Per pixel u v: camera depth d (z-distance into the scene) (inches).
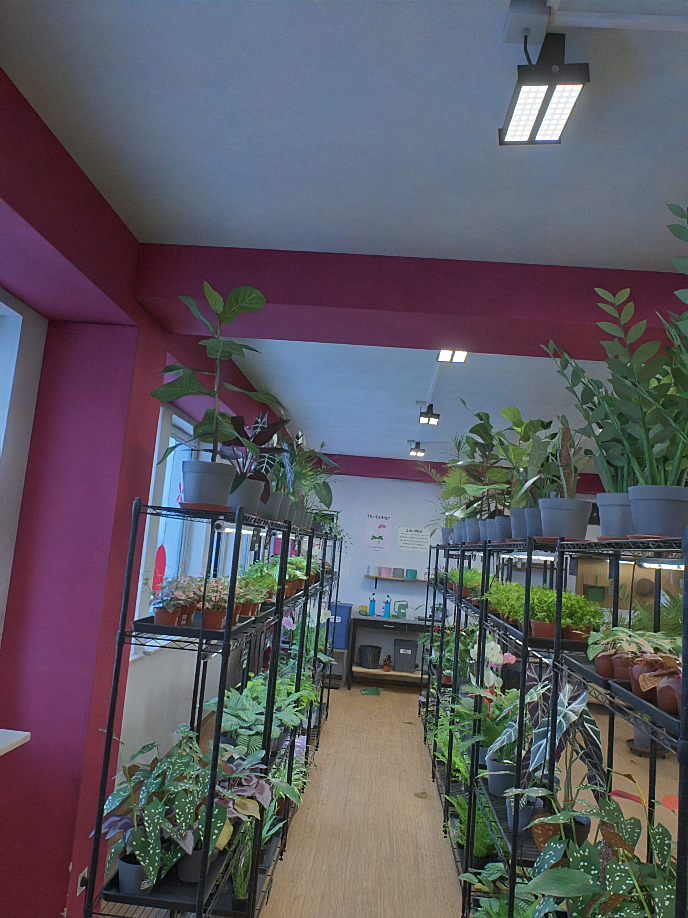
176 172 86.60
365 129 74.32
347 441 299.17
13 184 72.53
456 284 104.65
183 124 76.16
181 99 71.72
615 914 54.73
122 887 74.41
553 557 96.00
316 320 112.20
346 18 58.65
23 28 62.90
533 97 59.93
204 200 93.35
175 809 78.70
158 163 84.79
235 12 59.00
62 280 93.34
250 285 106.62
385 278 105.46
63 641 104.71
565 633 96.04
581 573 340.67
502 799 115.16
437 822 169.73
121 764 161.48
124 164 85.66
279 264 106.83
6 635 105.37
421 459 336.86
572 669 77.64
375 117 72.07
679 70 61.18
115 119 76.21
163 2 58.49
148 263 108.18
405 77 65.48
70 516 107.47
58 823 100.86
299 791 169.27
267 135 76.97
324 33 60.63
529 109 61.60
